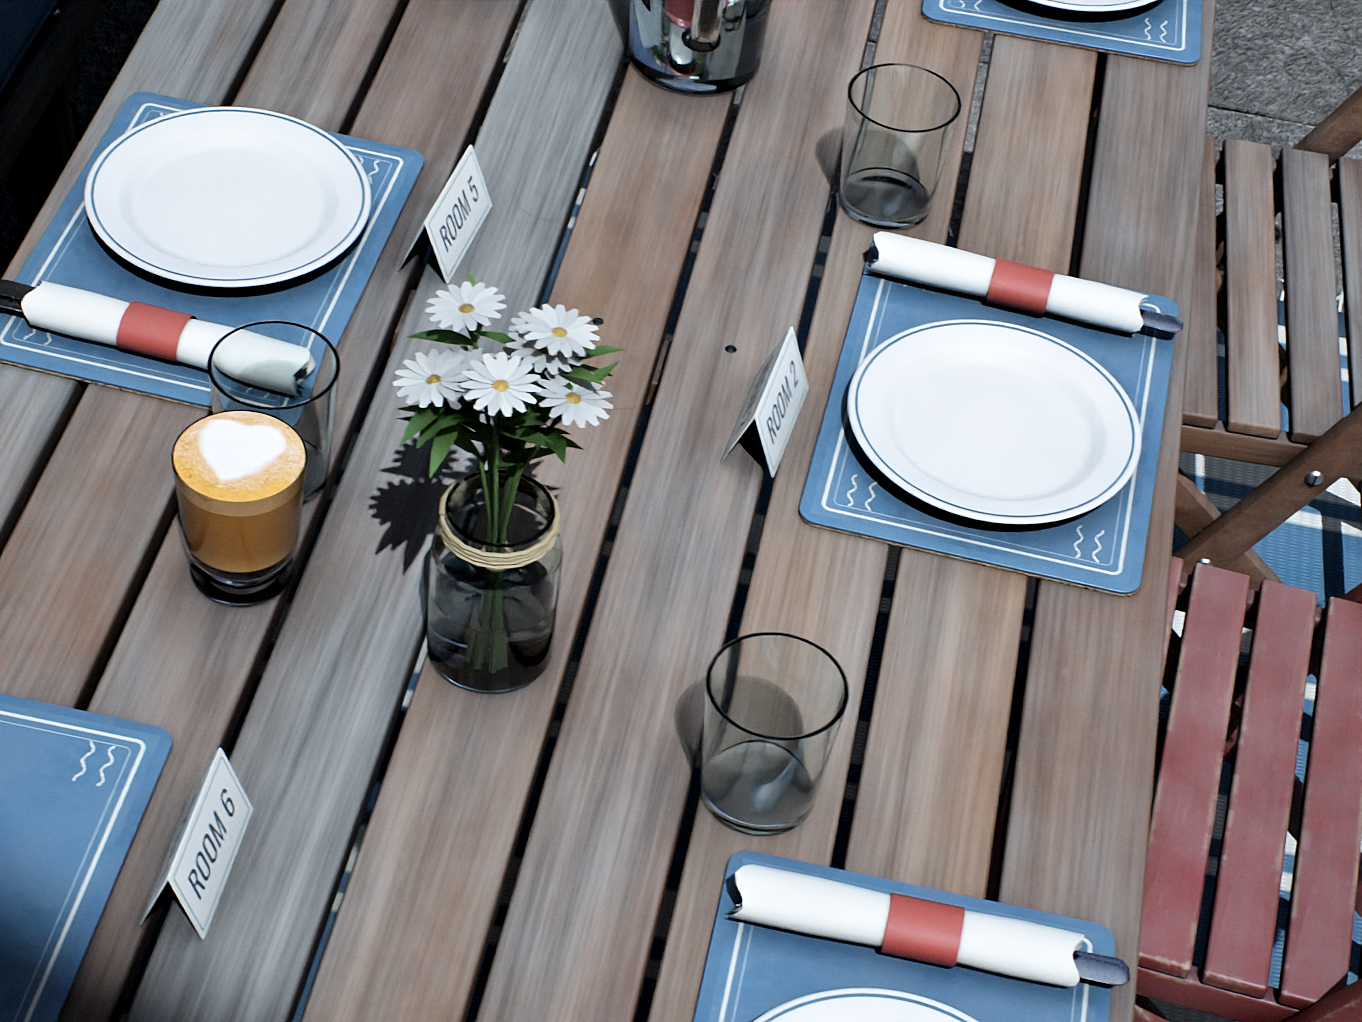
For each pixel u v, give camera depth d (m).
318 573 1.634
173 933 1.444
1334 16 3.497
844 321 1.843
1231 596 2.108
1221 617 2.091
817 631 1.641
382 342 1.785
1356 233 2.443
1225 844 1.935
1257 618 2.095
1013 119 2.022
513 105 1.974
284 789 1.518
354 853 2.408
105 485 1.667
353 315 1.798
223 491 1.538
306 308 1.791
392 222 1.861
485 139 1.943
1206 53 2.106
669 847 1.517
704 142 1.966
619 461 1.727
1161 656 1.656
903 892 1.504
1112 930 1.507
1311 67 3.412
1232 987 1.857
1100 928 1.501
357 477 1.694
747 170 1.949
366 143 1.918
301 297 1.798
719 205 1.918
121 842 1.476
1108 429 1.762
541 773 2.493
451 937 1.460
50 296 1.737
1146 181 1.985
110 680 1.560
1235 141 2.521
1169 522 1.738
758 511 2.758
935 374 1.796
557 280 1.844
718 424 1.761
